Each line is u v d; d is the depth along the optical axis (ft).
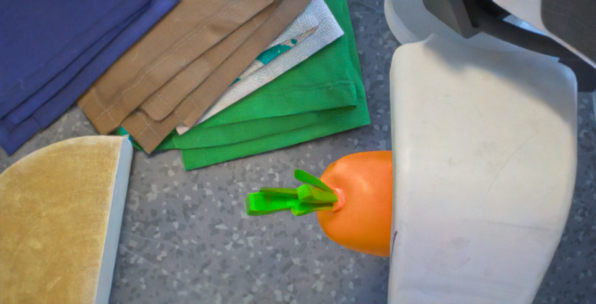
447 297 1.083
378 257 1.694
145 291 1.677
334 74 1.715
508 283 1.066
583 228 1.707
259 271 1.686
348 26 1.742
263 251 1.691
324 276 1.687
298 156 1.716
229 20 1.703
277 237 1.695
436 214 1.031
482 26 1.085
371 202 1.364
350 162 1.393
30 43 1.715
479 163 1.034
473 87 1.096
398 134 1.053
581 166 1.723
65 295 1.576
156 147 1.709
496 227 1.032
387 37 1.750
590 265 1.698
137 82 1.693
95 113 1.707
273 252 1.691
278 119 1.712
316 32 1.723
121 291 1.677
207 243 1.691
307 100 1.713
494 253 1.045
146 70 1.694
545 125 1.070
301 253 1.692
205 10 1.706
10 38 1.719
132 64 1.698
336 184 1.399
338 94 1.708
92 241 1.591
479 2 1.102
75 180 1.609
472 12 1.085
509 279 1.063
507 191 1.027
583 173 1.721
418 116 1.063
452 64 1.116
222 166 1.711
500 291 1.073
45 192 1.606
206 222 1.697
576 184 1.718
